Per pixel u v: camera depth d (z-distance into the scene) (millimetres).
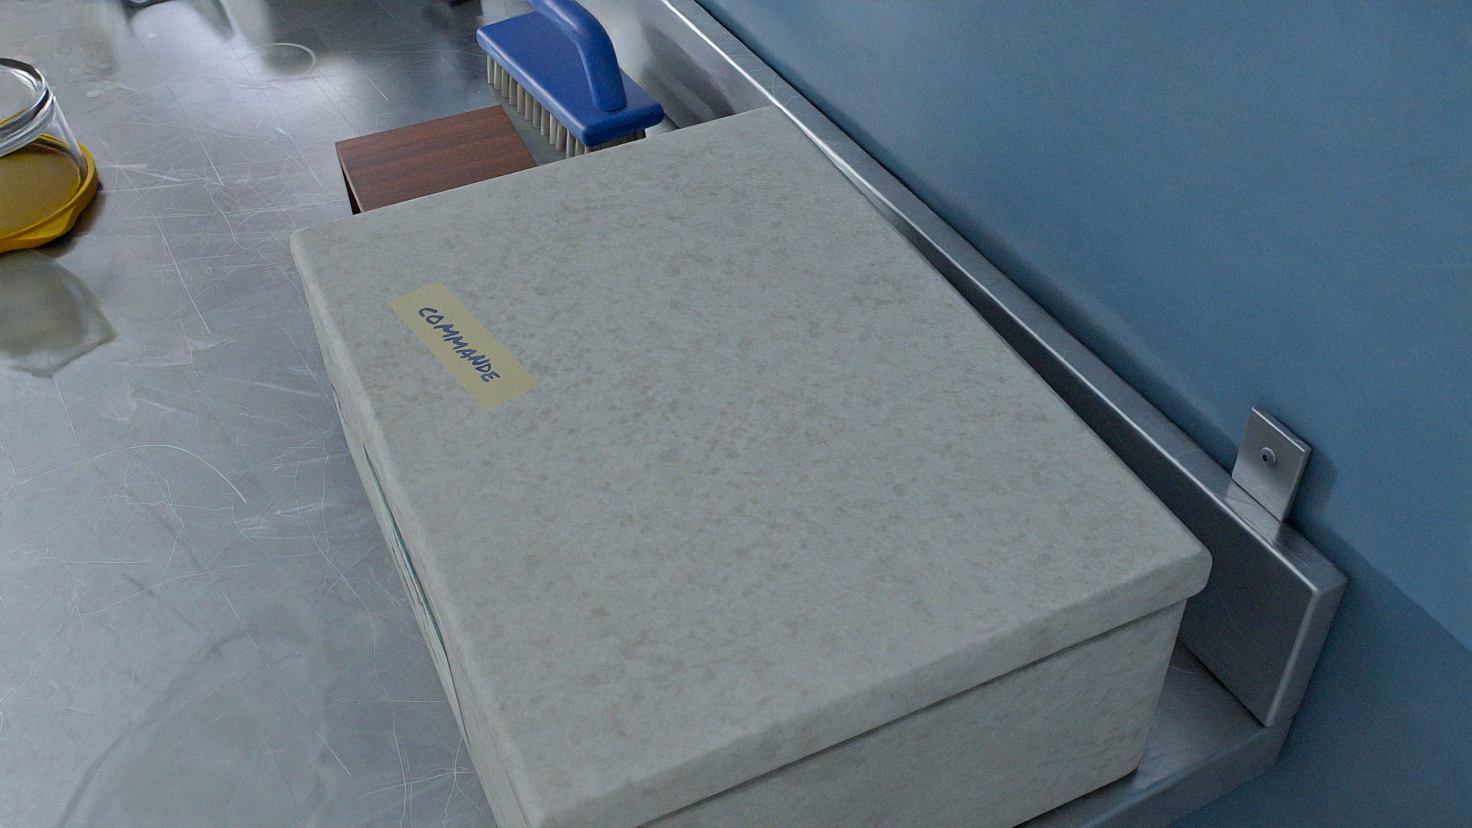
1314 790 642
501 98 1031
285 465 757
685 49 937
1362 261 513
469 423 581
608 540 533
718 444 569
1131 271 634
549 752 465
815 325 623
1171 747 617
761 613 505
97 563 709
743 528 535
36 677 658
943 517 537
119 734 634
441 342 620
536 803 452
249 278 879
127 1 1140
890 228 674
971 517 537
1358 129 495
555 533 536
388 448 572
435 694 646
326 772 617
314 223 921
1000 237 719
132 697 649
